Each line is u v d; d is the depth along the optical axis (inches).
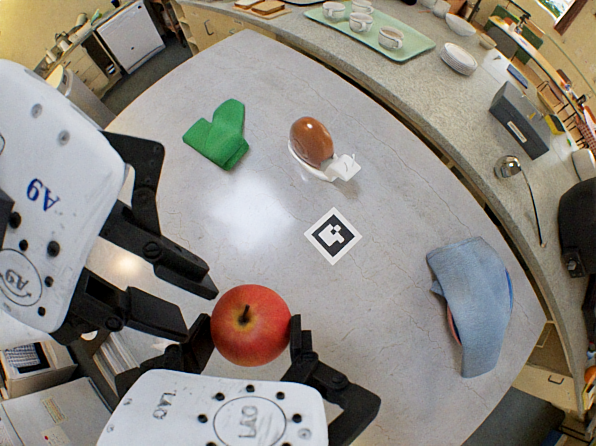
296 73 20.97
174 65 67.42
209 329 5.94
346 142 18.96
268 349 5.29
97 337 13.62
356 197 17.84
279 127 19.24
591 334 11.67
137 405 2.26
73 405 24.95
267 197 17.75
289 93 20.23
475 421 12.97
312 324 15.71
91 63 46.68
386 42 20.25
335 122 19.44
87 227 2.21
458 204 17.90
